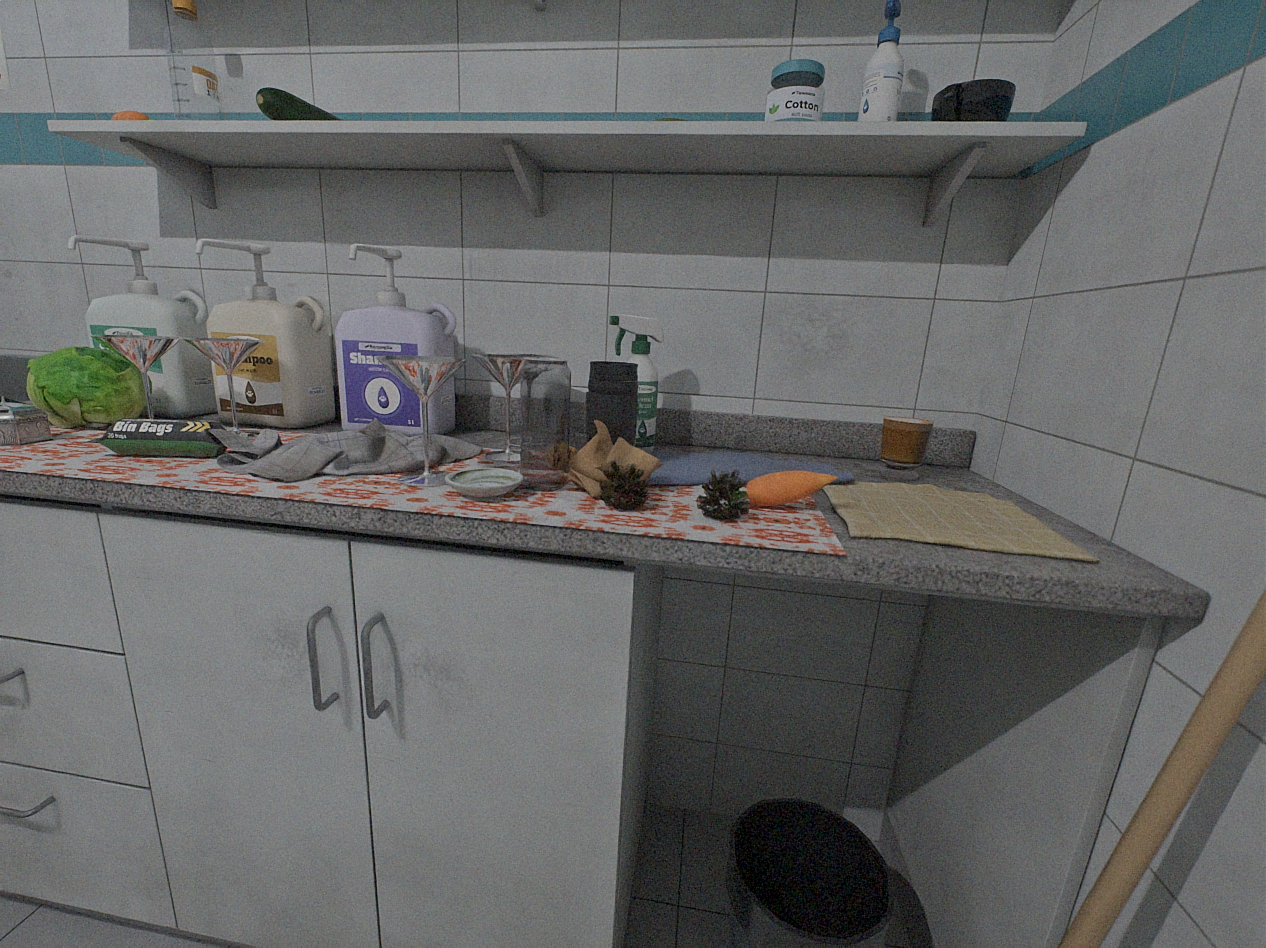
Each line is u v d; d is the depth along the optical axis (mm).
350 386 1020
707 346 1091
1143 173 678
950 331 1020
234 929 898
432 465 830
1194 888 532
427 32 1033
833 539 620
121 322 1078
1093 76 790
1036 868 729
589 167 1024
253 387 1061
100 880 919
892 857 1204
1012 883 777
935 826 1020
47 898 951
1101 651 648
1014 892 771
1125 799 623
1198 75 610
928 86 937
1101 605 553
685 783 1340
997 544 623
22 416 837
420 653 716
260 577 725
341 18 1049
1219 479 543
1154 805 475
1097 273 745
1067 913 685
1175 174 629
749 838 1000
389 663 727
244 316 1034
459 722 733
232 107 1119
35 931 1021
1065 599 557
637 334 976
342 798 796
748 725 1277
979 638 923
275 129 919
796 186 1002
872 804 1277
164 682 794
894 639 1176
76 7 1118
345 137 927
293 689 762
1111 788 644
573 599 664
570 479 811
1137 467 647
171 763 830
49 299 1286
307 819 816
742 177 1012
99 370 930
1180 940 542
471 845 780
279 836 833
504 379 874
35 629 807
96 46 1131
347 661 737
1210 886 517
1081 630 684
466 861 789
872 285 1022
